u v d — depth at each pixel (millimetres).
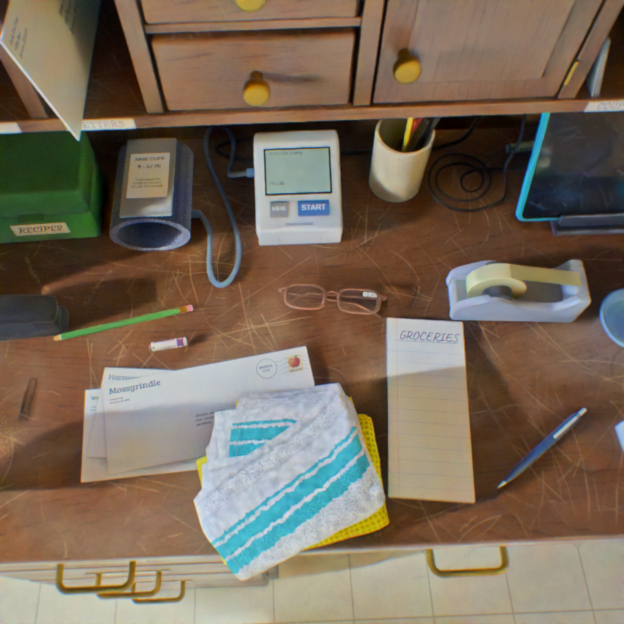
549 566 1319
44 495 657
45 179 731
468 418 682
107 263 790
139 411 693
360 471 601
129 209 741
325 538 599
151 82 512
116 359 728
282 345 734
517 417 690
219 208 828
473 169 841
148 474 664
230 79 510
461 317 738
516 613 1278
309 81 515
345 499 589
